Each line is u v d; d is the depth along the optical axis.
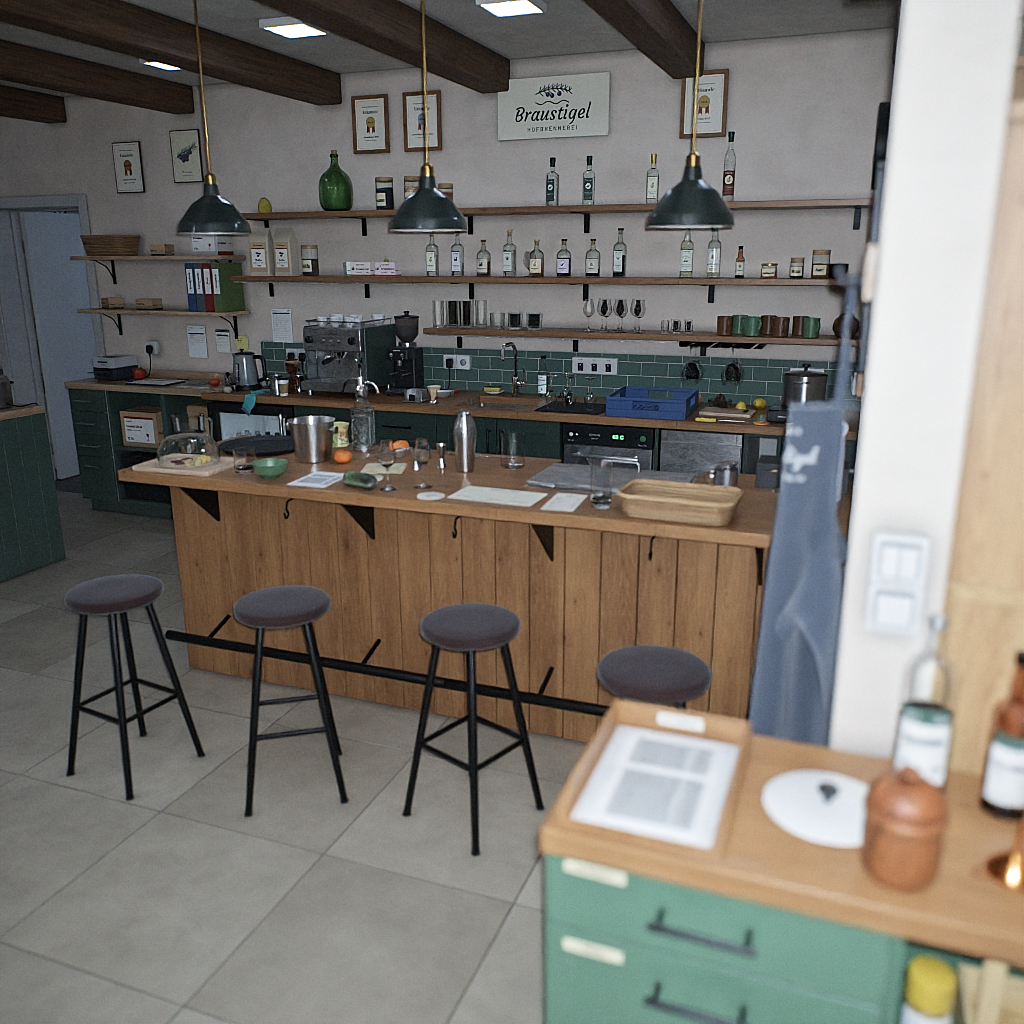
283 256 5.434
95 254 5.879
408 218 3.009
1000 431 1.417
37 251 6.741
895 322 1.402
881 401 1.438
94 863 2.633
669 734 1.625
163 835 2.757
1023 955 1.152
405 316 5.151
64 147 6.013
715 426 4.319
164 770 3.105
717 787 1.461
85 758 3.181
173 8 3.810
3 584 4.875
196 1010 2.119
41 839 2.740
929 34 1.293
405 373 5.244
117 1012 2.112
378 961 2.261
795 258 4.401
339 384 5.099
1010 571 1.463
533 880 2.552
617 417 4.484
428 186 3.062
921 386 1.412
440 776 3.063
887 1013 1.290
